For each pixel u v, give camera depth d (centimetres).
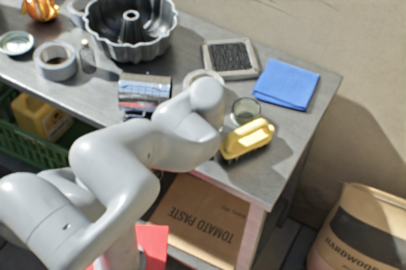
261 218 131.3
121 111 135.7
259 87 142.8
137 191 72.7
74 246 68.9
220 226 186.9
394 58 138.8
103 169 73.2
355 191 151.9
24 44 147.0
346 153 173.7
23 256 199.4
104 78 142.5
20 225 70.1
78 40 150.9
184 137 96.5
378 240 153.5
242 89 143.6
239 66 146.5
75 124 211.3
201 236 183.9
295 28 147.5
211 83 99.4
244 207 192.5
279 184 125.1
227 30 158.3
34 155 191.1
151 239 129.2
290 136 134.5
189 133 96.2
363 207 153.5
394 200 147.6
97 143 74.4
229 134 123.0
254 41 156.1
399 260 153.1
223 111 104.3
